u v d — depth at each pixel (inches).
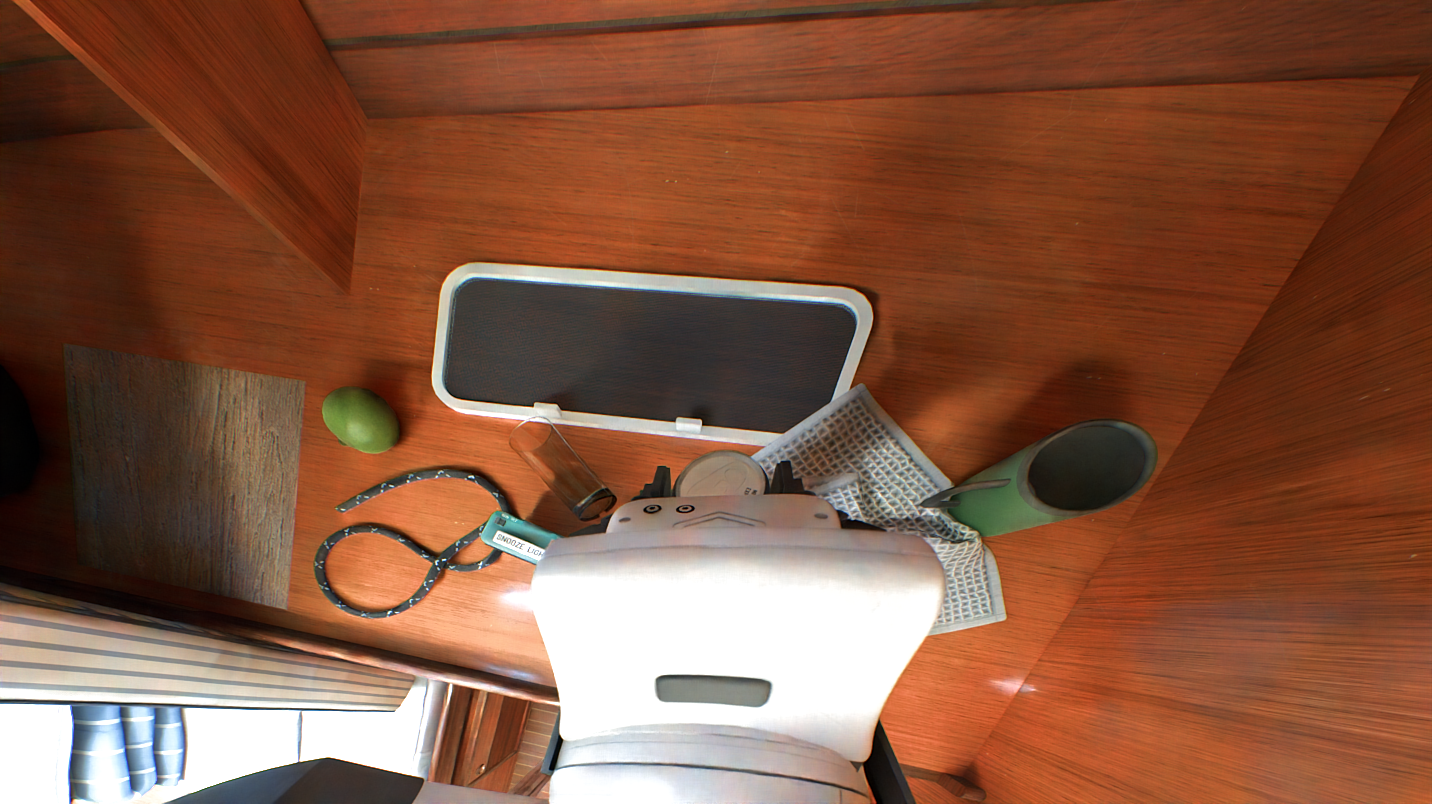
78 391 17.86
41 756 28.18
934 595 2.07
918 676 15.83
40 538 20.16
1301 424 10.19
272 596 19.01
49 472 19.15
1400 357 8.95
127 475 18.53
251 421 17.07
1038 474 13.06
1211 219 11.62
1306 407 10.21
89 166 15.56
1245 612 9.90
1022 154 11.84
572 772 3.60
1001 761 15.03
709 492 8.90
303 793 4.05
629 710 3.25
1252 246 11.63
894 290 13.02
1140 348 12.52
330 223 13.97
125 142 15.18
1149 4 9.93
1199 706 10.09
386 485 16.59
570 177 13.51
